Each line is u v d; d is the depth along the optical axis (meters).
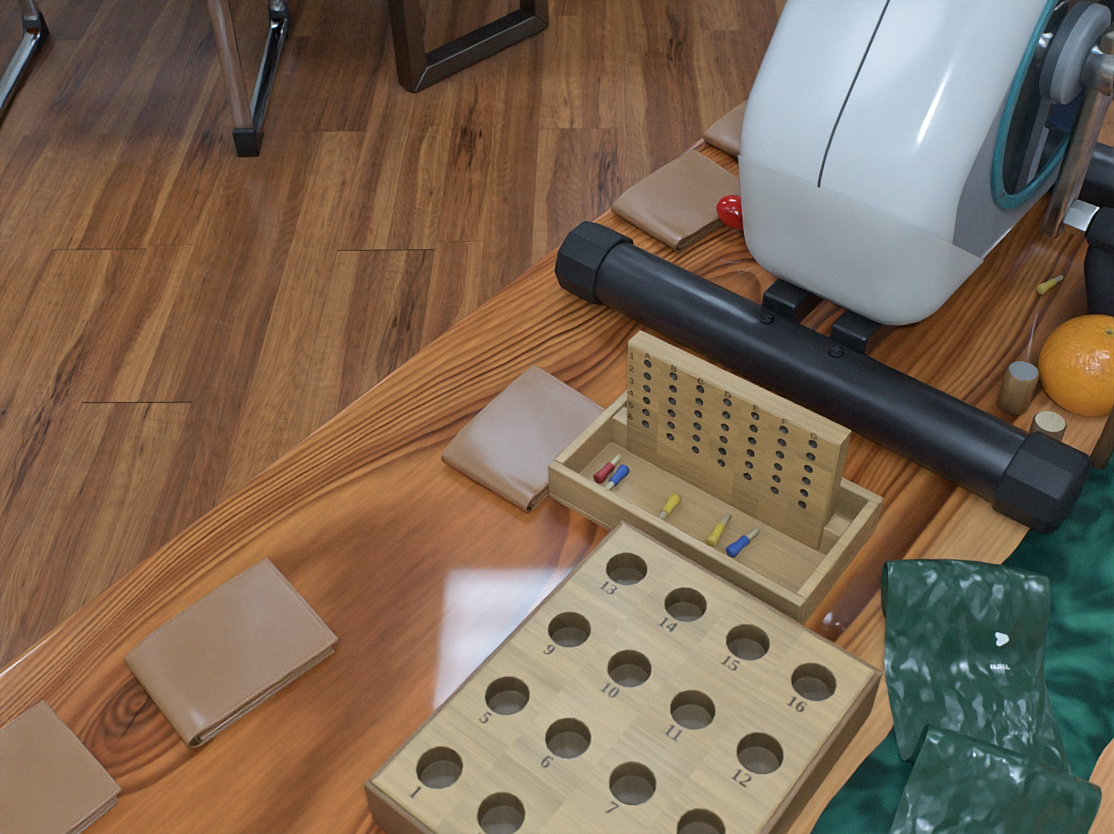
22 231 2.483
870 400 0.930
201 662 0.821
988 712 0.798
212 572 0.898
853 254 0.887
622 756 0.726
